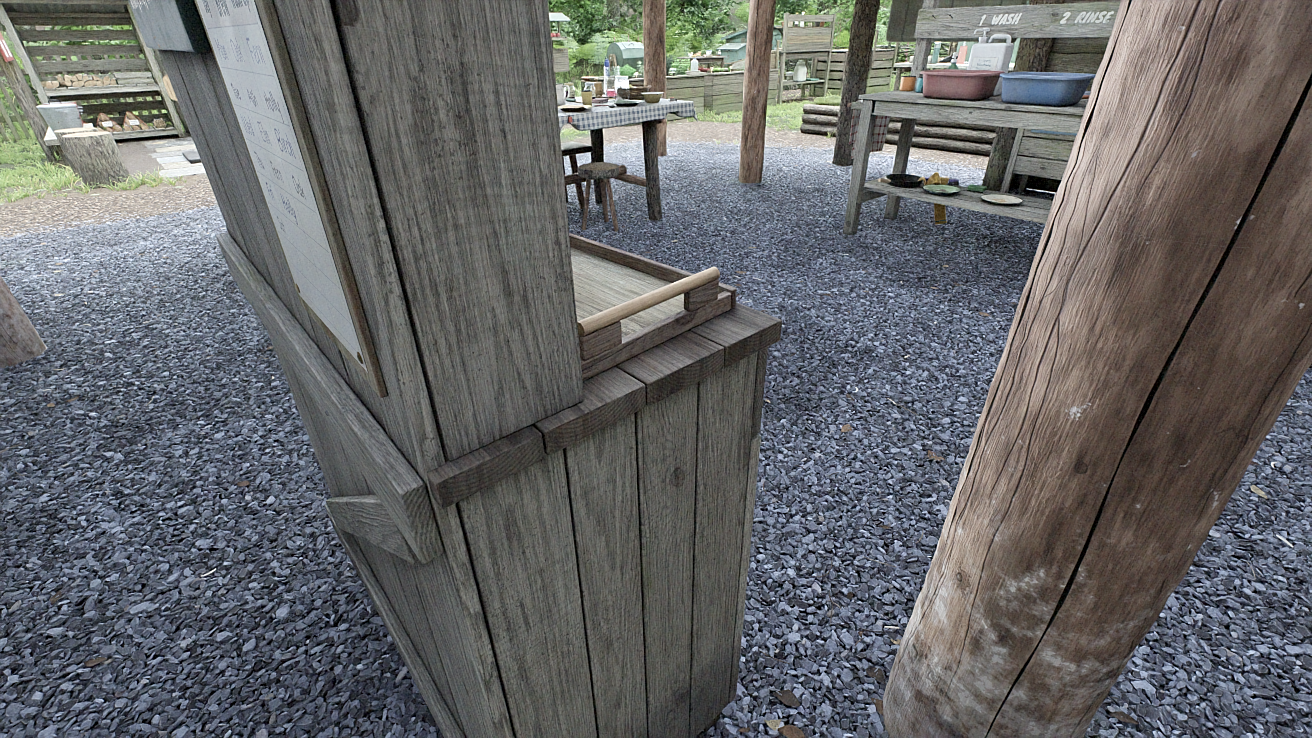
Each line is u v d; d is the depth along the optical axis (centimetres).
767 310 274.3
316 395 64.7
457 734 88.9
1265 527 150.4
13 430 194.3
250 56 37.5
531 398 48.0
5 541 150.7
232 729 109.3
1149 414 59.4
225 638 125.6
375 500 59.1
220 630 127.7
